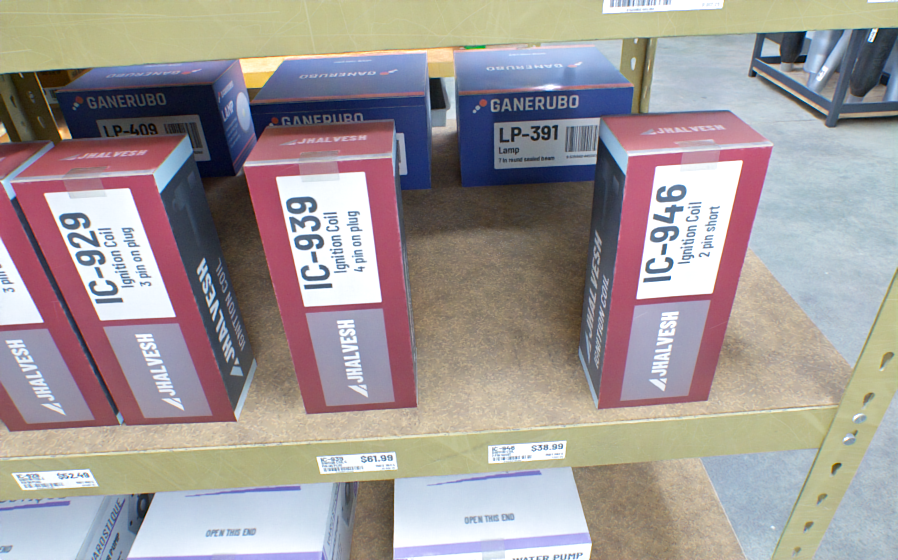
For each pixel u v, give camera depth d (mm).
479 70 773
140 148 369
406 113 704
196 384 424
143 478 440
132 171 340
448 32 283
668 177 344
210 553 557
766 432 447
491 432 431
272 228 364
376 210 361
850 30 2424
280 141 369
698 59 3381
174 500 606
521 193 738
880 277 1595
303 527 577
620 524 703
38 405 431
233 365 445
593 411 442
